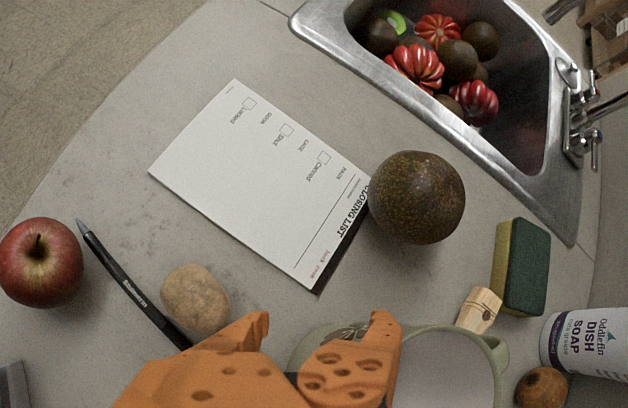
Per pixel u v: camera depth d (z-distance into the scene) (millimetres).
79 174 238
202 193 263
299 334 263
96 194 240
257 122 292
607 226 418
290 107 311
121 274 225
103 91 1127
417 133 349
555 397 265
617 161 451
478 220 347
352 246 295
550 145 428
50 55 1082
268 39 323
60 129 1041
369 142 327
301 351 242
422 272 310
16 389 176
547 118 451
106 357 213
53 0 1136
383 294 293
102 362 210
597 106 410
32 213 218
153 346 227
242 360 79
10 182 938
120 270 226
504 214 363
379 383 69
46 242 173
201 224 261
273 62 318
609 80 547
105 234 236
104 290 225
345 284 285
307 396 68
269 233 271
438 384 221
